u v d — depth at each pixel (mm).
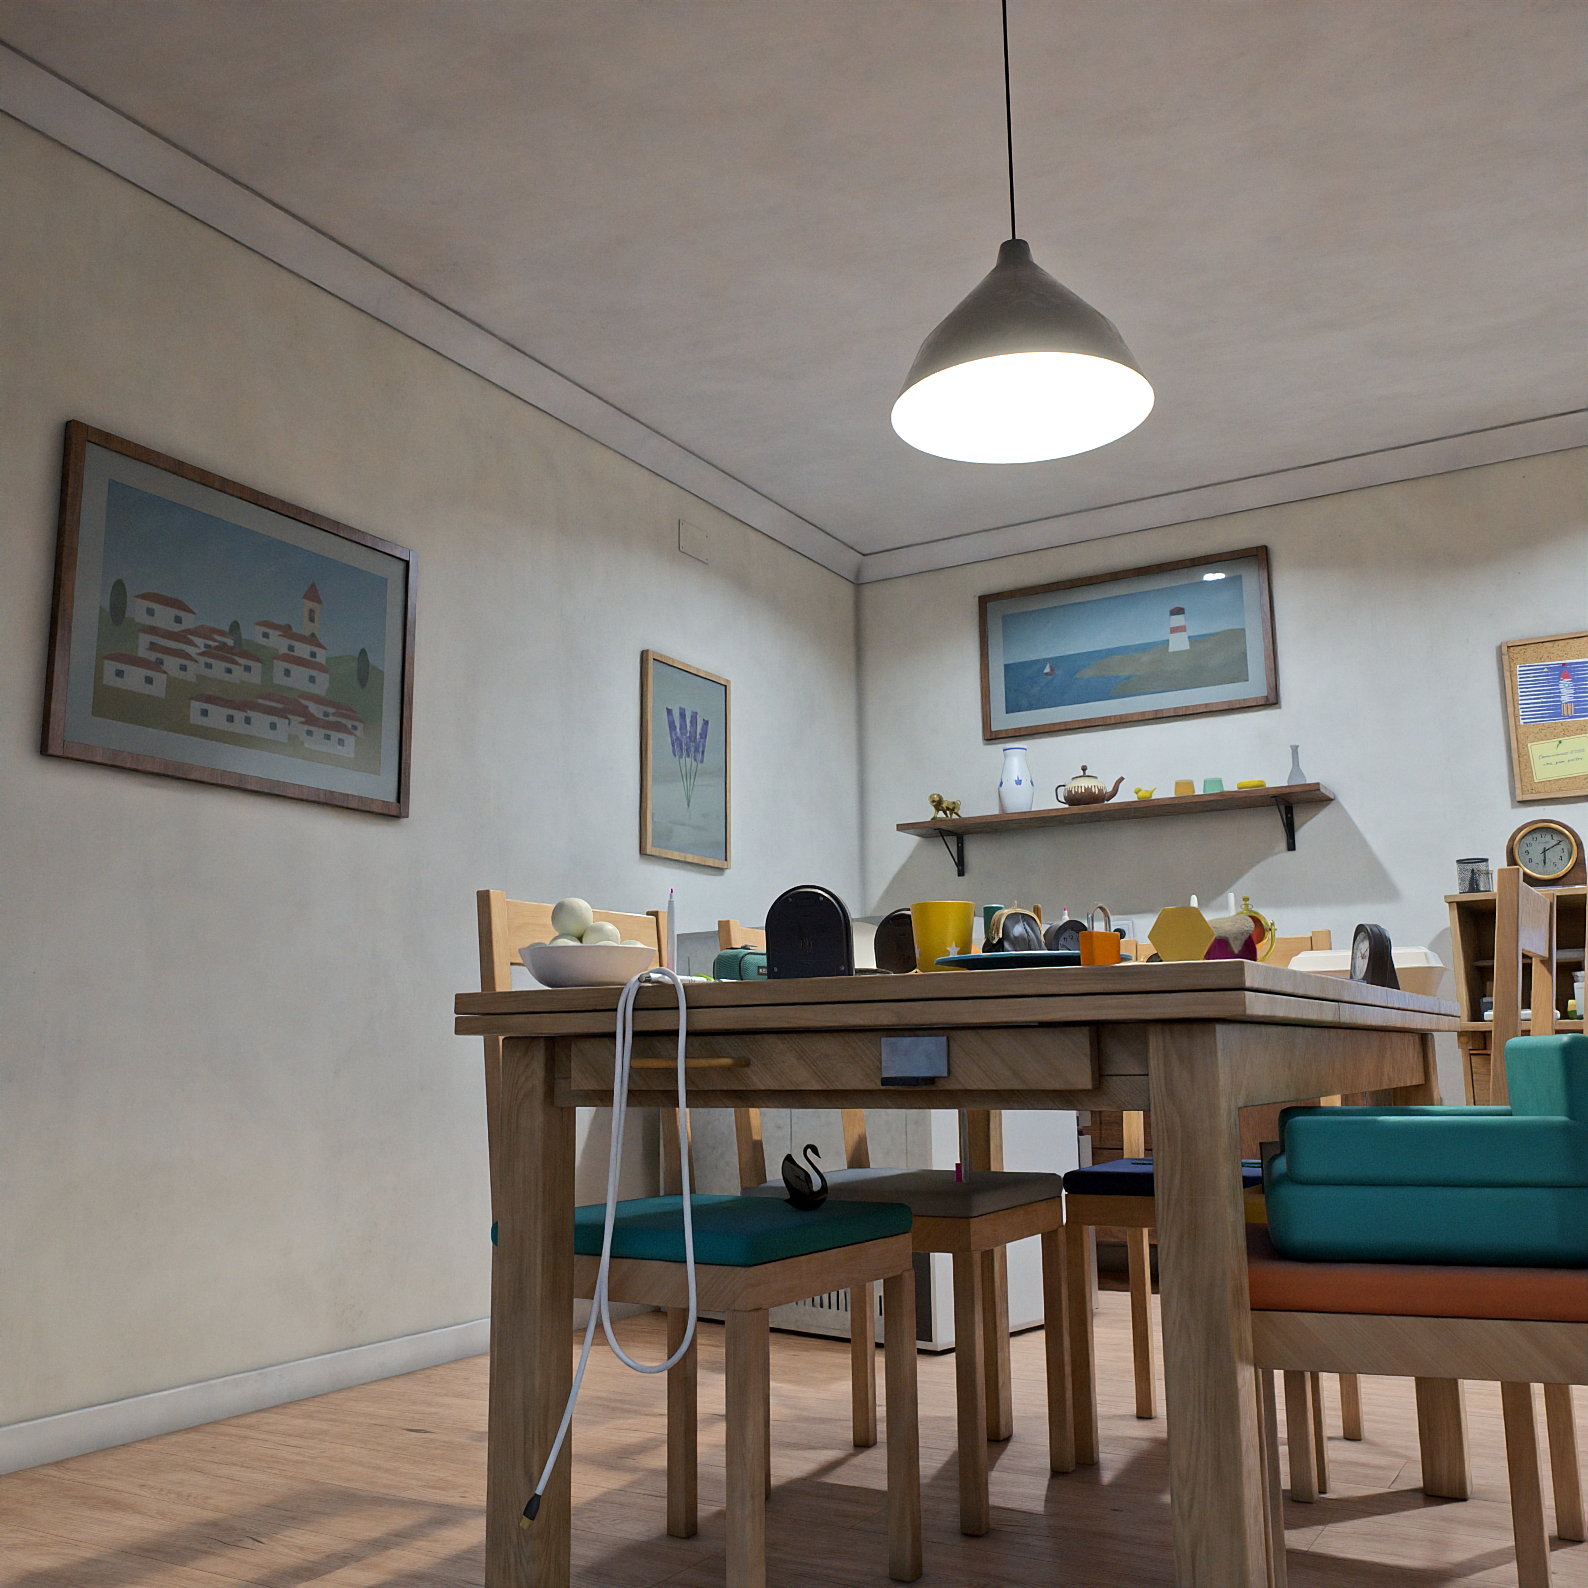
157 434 3007
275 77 2826
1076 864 5023
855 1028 1593
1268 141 3061
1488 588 4488
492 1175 1939
